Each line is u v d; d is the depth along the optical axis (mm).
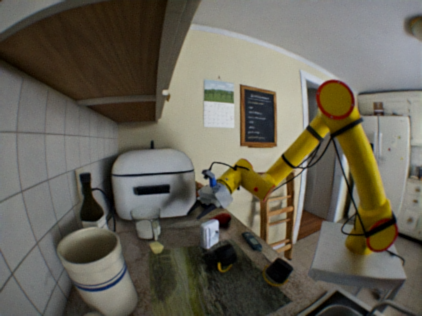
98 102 430
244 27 1125
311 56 1453
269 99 1460
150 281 339
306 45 1253
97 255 287
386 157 1531
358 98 2156
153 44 203
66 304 176
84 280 171
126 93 435
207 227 497
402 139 1249
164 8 125
